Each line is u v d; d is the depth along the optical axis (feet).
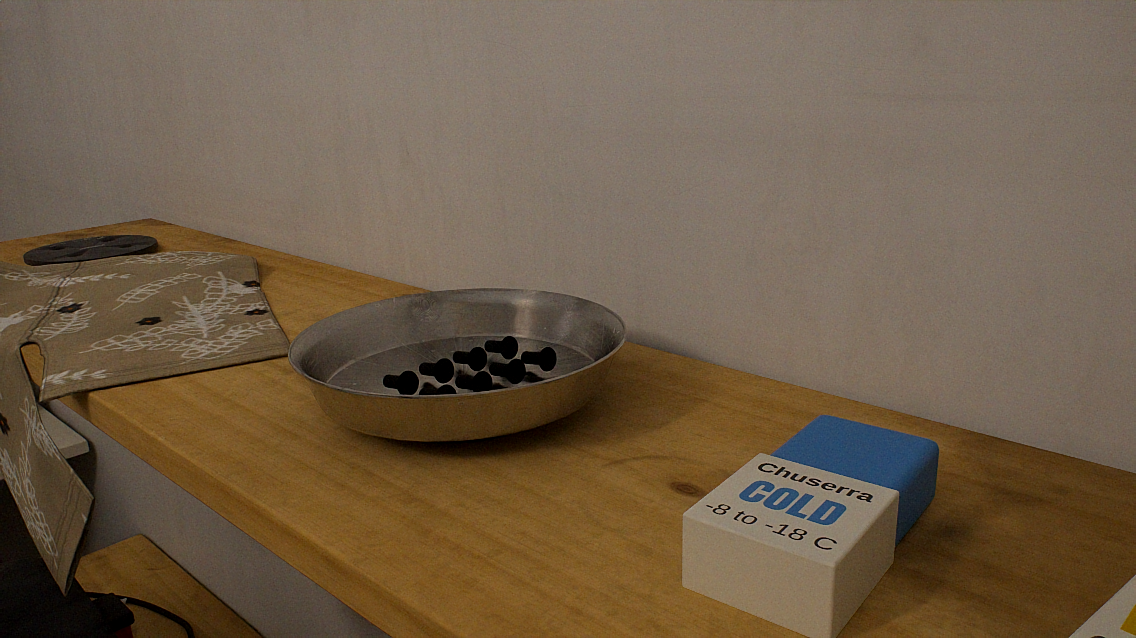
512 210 1.753
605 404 1.325
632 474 1.108
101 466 4.153
